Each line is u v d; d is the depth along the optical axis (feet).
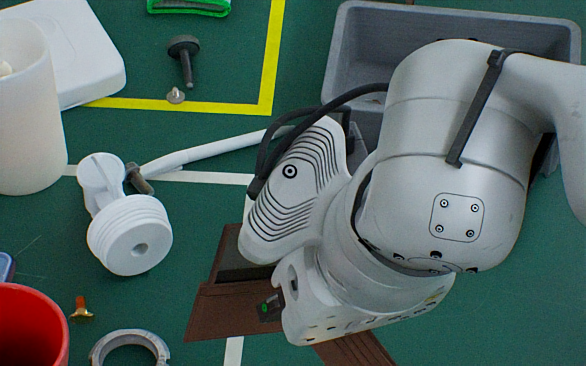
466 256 2.148
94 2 4.543
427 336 3.670
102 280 3.793
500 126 2.157
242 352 3.637
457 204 2.109
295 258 2.835
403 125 2.181
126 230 3.655
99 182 3.797
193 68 4.339
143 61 4.360
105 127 4.172
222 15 4.488
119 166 3.835
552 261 3.835
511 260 3.837
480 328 3.687
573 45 4.099
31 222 3.929
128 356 3.629
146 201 3.717
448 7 4.525
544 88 2.093
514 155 2.166
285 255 2.738
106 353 3.620
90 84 4.190
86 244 3.876
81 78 4.188
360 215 2.338
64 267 3.823
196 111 4.214
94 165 3.842
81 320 3.656
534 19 4.174
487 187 2.126
